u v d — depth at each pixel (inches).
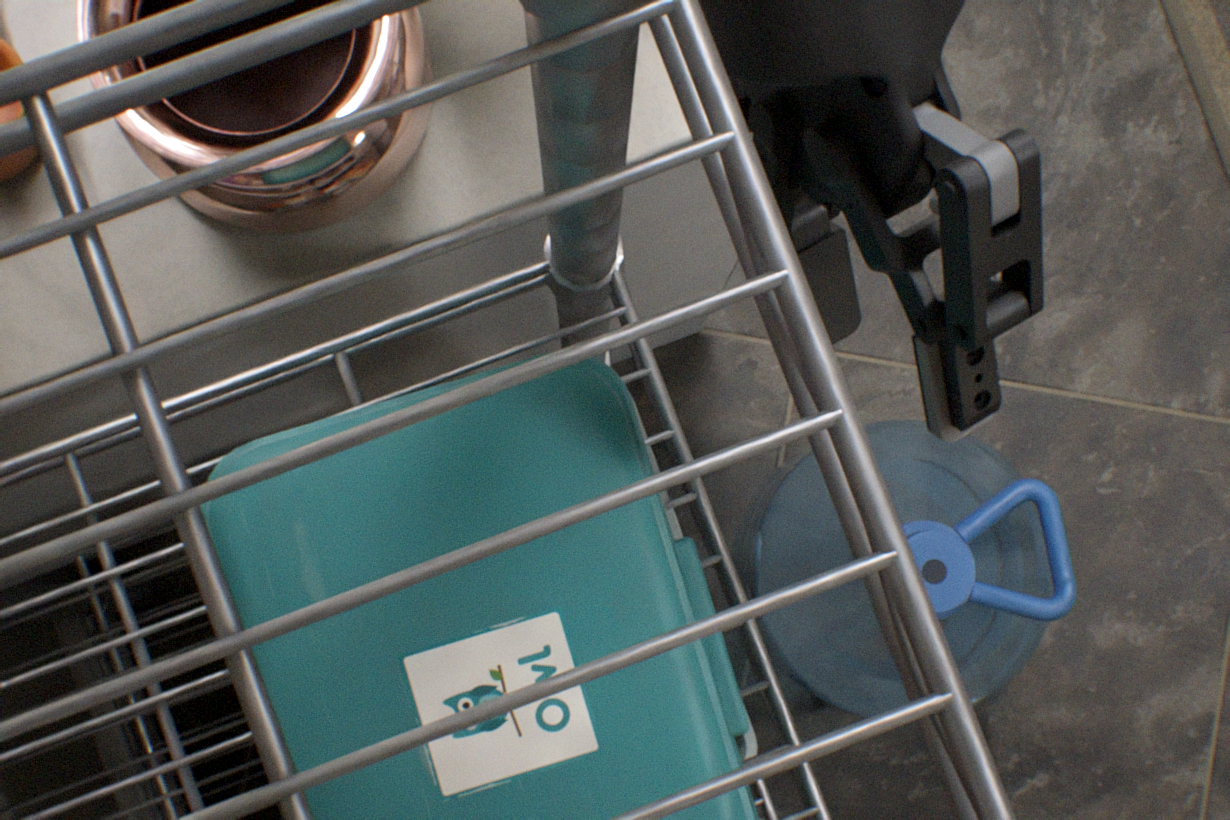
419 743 12.60
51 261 31.71
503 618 25.39
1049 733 67.12
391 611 25.37
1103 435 67.85
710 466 12.74
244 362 38.17
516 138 31.97
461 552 12.69
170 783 65.74
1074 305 68.14
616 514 25.50
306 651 25.32
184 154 27.56
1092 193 68.42
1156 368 68.04
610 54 16.06
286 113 31.86
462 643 25.31
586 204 22.47
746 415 67.69
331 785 25.21
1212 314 68.20
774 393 67.76
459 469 25.51
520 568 25.44
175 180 12.81
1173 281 68.25
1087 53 68.75
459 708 25.26
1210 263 68.32
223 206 29.49
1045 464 67.74
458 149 31.94
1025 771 67.02
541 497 25.50
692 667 25.48
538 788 25.25
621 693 25.35
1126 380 67.99
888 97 19.89
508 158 31.95
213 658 12.61
